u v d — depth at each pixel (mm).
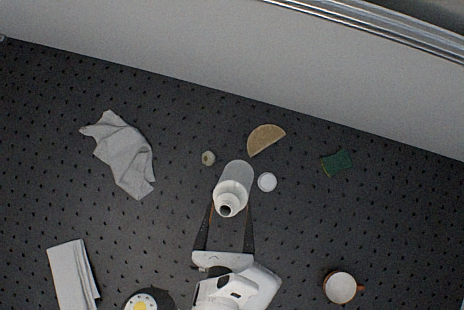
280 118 1325
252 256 801
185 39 945
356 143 1318
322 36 726
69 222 1286
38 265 1270
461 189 1302
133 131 1283
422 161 1312
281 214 1293
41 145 1313
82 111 1326
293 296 1265
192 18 810
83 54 1342
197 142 1316
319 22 675
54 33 1170
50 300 1258
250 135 1291
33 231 1282
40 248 1276
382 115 1091
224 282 708
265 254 1279
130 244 1280
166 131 1319
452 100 821
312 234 1286
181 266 1274
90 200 1295
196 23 831
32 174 1302
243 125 1322
